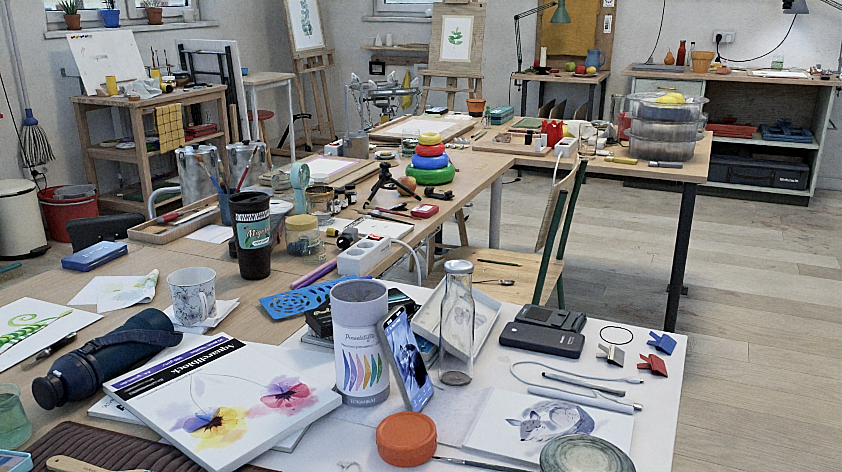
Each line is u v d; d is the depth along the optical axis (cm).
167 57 452.6
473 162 235.3
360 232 165.2
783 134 433.0
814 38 439.8
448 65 477.3
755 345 262.1
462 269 97.7
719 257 347.3
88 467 83.6
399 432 88.2
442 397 100.4
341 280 137.2
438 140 207.4
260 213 135.7
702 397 228.9
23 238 340.9
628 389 102.9
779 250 356.6
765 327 276.0
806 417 218.3
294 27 517.7
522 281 209.1
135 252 155.5
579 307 293.0
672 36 473.0
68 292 135.1
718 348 259.9
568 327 119.3
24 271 329.1
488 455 88.2
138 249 157.2
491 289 203.6
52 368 97.0
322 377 104.2
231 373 102.6
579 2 479.9
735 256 348.6
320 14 550.5
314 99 548.1
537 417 95.0
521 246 361.6
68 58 383.9
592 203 433.5
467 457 88.0
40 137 364.9
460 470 85.6
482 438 90.5
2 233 336.6
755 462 197.7
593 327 121.5
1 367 107.9
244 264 139.4
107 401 98.1
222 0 494.1
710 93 472.8
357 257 141.8
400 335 95.7
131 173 425.2
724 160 444.8
